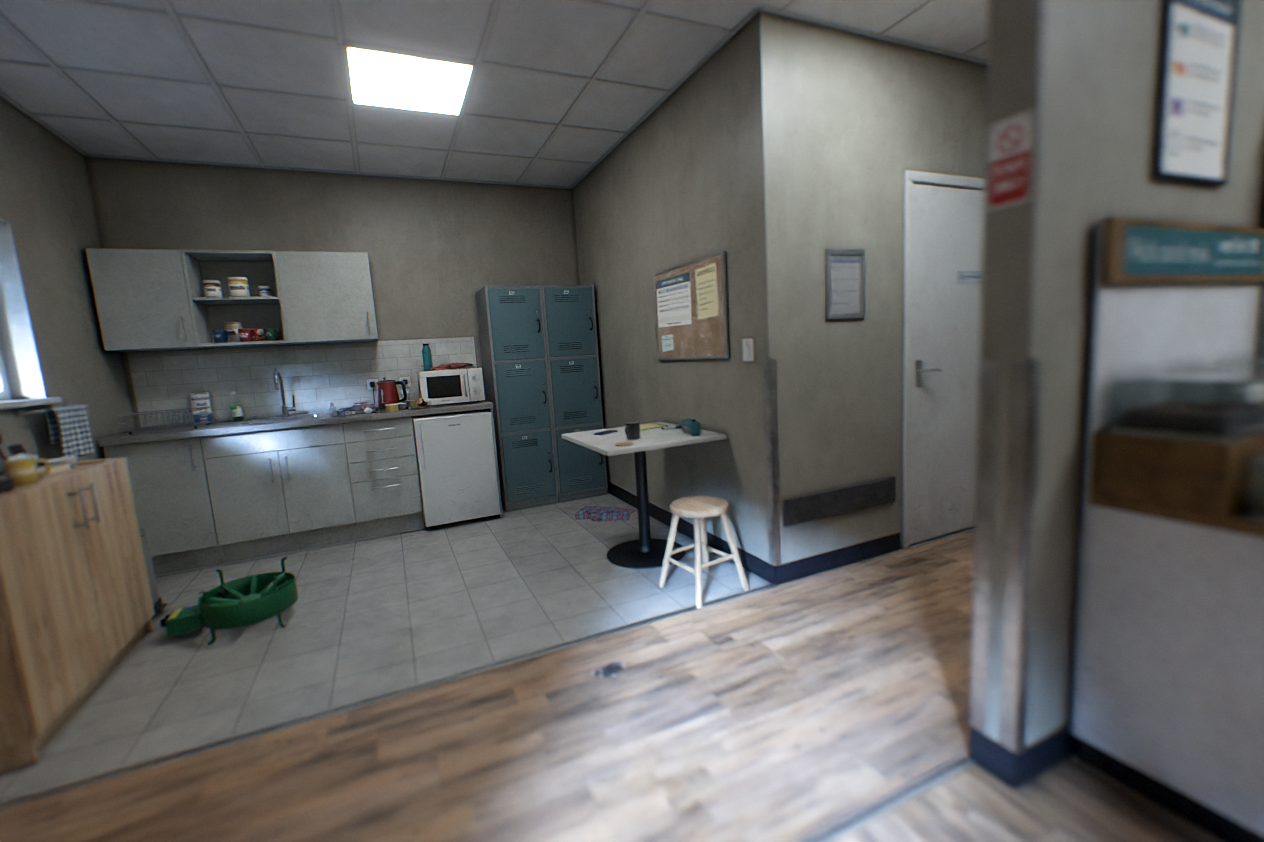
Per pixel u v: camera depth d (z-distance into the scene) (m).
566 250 4.845
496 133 3.550
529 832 1.411
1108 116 1.341
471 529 3.997
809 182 2.611
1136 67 1.370
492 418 4.144
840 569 2.901
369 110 3.124
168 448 3.347
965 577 2.714
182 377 3.801
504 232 4.610
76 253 3.245
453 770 1.642
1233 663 1.206
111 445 3.234
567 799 1.508
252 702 2.048
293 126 3.266
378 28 2.375
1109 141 1.353
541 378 4.403
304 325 3.793
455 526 4.096
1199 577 1.242
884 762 1.568
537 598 2.781
